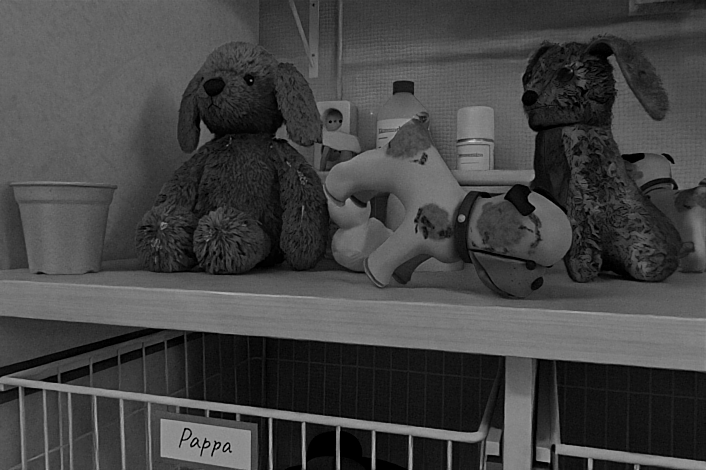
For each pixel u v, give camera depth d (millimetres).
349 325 402
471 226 408
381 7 1035
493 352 373
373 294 428
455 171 736
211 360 932
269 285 478
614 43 507
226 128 646
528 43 960
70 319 476
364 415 1062
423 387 1027
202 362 908
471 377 910
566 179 541
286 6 1090
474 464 1003
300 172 627
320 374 1087
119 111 749
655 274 535
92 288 468
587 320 355
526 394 401
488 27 979
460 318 379
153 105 813
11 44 597
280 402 1113
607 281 541
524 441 402
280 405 1114
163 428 494
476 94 988
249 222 566
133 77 773
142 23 788
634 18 911
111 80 734
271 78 633
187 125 678
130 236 773
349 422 444
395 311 392
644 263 532
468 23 989
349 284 492
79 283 480
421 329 387
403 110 1027
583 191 525
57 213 534
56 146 654
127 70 762
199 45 917
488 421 447
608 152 530
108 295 464
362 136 1051
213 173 644
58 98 655
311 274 578
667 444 911
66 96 666
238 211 565
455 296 422
